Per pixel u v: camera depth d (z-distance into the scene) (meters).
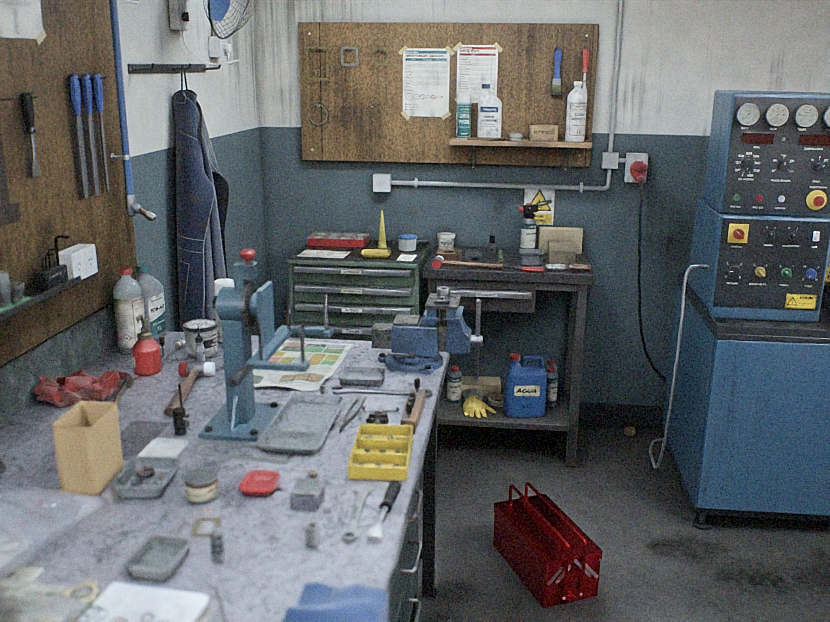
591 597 2.789
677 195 3.750
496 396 3.929
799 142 2.910
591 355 4.019
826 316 3.165
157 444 1.862
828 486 3.069
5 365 1.963
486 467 3.695
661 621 2.668
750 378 2.985
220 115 3.362
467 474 3.630
